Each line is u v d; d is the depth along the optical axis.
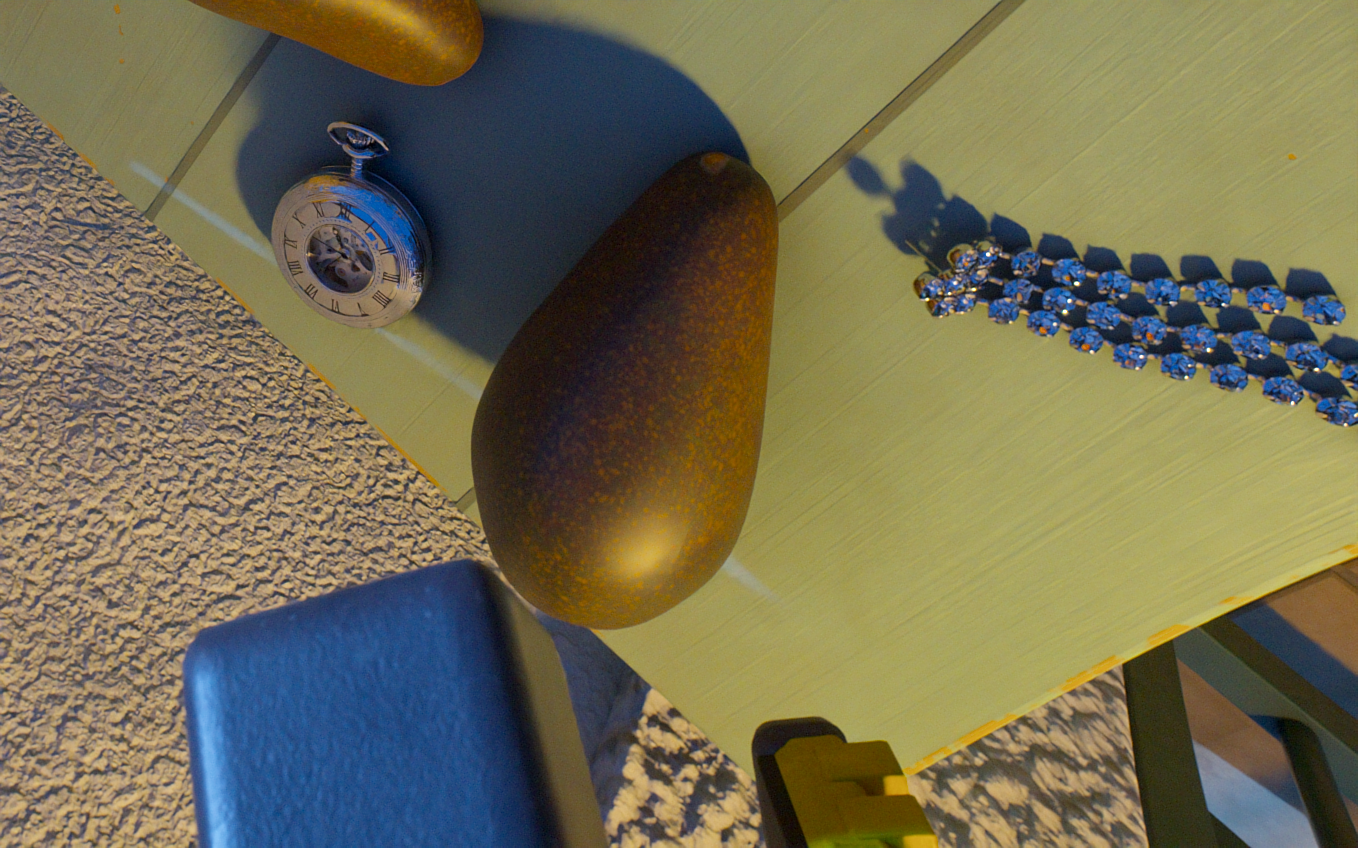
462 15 0.329
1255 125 0.280
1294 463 0.297
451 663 0.090
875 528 0.347
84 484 0.433
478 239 0.374
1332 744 0.743
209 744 0.093
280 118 0.392
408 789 0.087
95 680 0.391
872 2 0.306
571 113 0.349
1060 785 0.540
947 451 0.332
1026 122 0.300
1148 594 0.320
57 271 0.489
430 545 0.485
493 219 0.369
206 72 0.399
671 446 0.303
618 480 0.302
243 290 0.419
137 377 0.474
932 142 0.310
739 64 0.325
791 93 0.321
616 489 0.302
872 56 0.310
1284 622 0.833
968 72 0.302
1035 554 0.330
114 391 0.464
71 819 0.362
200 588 0.429
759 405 0.315
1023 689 0.342
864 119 0.315
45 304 0.476
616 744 0.451
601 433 0.305
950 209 0.313
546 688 0.097
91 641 0.399
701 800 0.449
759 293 0.312
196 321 0.504
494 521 0.321
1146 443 0.310
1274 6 0.271
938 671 0.351
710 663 0.383
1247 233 0.287
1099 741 0.570
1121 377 0.307
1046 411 0.318
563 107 0.349
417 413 0.403
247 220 0.409
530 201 0.362
